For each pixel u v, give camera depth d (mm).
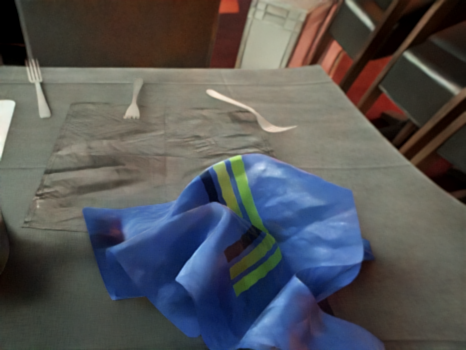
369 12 1658
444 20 1594
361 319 340
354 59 1636
